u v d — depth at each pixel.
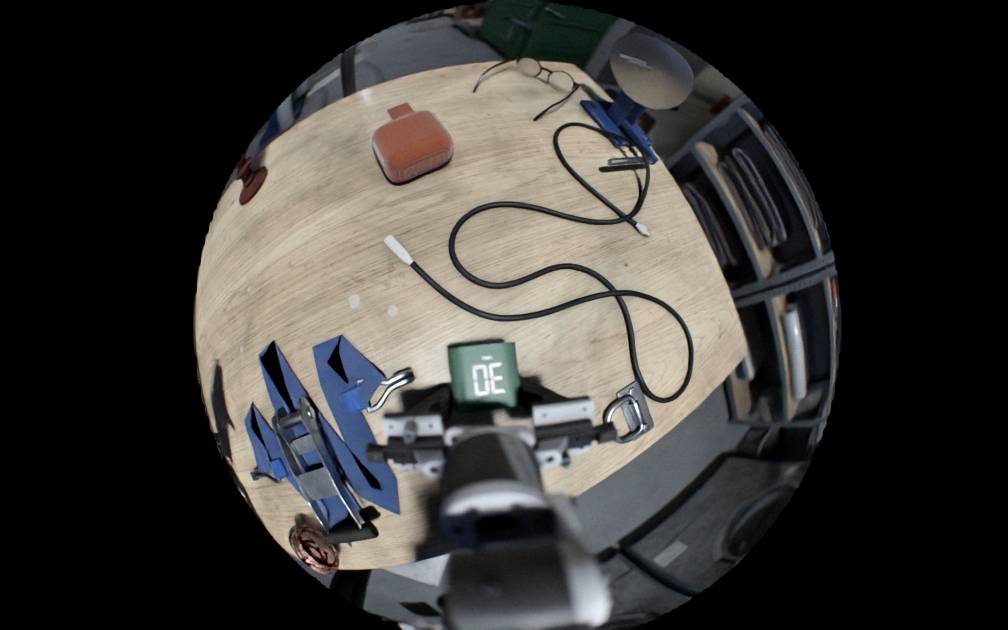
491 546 0.103
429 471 0.159
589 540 1.135
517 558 0.077
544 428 0.186
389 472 0.253
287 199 0.266
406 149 0.258
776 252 1.054
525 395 0.241
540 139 0.361
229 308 0.224
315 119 0.287
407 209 0.303
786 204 0.886
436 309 0.294
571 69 0.426
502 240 0.322
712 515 0.906
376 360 0.272
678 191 0.413
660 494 1.258
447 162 0.323
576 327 0.326
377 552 0.229
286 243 0.261
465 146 0.333
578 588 0.059
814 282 0.627
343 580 0.227
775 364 1.365
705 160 0.987
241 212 0.238
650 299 0.349
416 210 0.305
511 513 0.113
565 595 0.057
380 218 0.294
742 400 1.374
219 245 0.218
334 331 0.265
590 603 0.054
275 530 0.174
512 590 0.061
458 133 0.334
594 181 0.368
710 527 0.831
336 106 0.298
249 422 0.211
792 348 0.888
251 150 0.937
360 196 0.292
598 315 0.334
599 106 0.394
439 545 0.250
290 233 0.263
